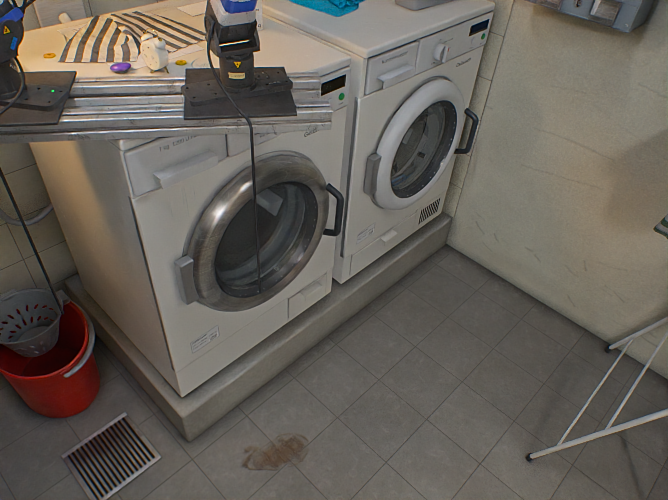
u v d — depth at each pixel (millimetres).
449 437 1628
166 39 1248
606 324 1914
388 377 1775
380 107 1457
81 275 1688
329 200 1511
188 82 998
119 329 1667
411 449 1592
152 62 1106
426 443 1609
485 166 1969
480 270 2187
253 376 1635
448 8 1548
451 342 1901
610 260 1787
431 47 1479
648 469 1592
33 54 1150
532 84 1696
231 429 1603
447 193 2153
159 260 1142
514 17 1638
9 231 1577
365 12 1478
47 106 882
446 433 1638
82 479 1463
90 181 1149
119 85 986
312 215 1432
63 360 1740
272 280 1452
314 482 1501
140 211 1036
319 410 1668
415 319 1970
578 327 1991
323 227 1469
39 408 1558
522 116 1772
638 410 1741
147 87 998
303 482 1499
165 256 1149
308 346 1812
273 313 1611
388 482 1514
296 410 1663
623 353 1759
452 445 1610
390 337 1900
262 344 1659
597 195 1714
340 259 1778
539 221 1913
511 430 1659
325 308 1785
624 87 1509
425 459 1572
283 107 950
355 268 1856
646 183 1588
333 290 1848
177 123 924
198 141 1045
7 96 887
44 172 1405
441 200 2113
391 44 1340
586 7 1383
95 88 981
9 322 1591
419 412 1685
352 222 1674
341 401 1697
